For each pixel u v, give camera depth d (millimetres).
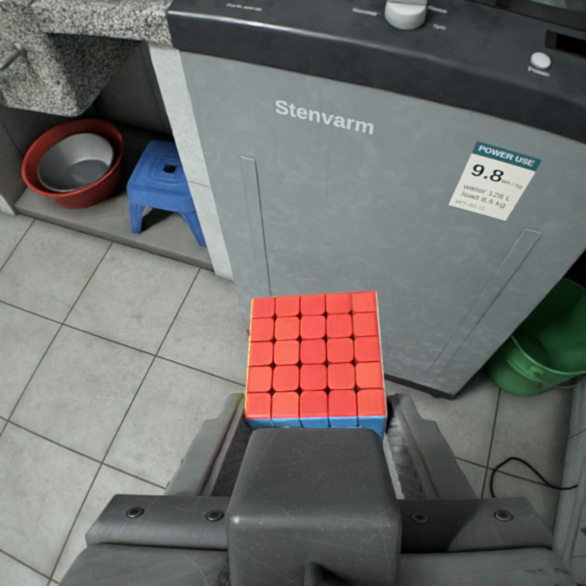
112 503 123
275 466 98
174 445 1184
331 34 476
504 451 1158
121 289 1396
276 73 539
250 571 85
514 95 456
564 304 1157
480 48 455
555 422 1186
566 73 440
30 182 1406
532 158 516
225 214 818
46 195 1372
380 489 89
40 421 1218
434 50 459
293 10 489
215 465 163
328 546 83
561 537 1013
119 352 1304
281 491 89
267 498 87
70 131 1531
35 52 829
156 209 1480
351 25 476
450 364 1014
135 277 1414
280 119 596
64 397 1247
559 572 90
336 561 83
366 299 225
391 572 83
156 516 117
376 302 224
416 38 465
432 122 525
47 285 1409
